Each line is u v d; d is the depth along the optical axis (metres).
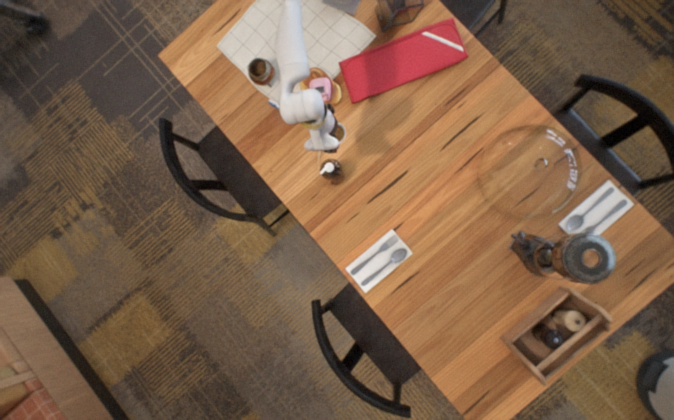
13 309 2.390
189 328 2.523
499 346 1.627
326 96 1.700
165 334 2.536
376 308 1.686
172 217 2.584
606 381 2.262
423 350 1.656
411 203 1.701
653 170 2.312
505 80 1.697
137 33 2.695
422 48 1.707
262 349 2.467
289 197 1.757
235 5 1.843
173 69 1.852
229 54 1.829
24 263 2.664
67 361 2.433
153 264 2.575
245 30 1.829
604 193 1.620
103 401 2.457
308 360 2.435
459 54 1.691
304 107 1.171
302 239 2.489
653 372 2.178
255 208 2.055
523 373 1.611
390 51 1.721
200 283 2.536
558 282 1.621
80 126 2.691
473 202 1.676
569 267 1.229
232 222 2.542
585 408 2.263
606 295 1.600
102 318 2.584
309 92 1.173
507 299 1.636
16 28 2.787
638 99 1.638
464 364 1.636
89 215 2.642
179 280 2.551
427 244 1.683
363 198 1.723
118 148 2.653
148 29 2.689
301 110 1.174
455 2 2.020
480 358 1.631
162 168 2.614
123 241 2.606
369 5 1.779
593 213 1.622
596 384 2.266
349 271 1.703
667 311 2.255
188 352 2.513
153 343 2.540
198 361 2.503
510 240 1.651
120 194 2.630
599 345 2.278
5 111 2.753
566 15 2.420
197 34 1.852
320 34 1.792
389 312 1.680
